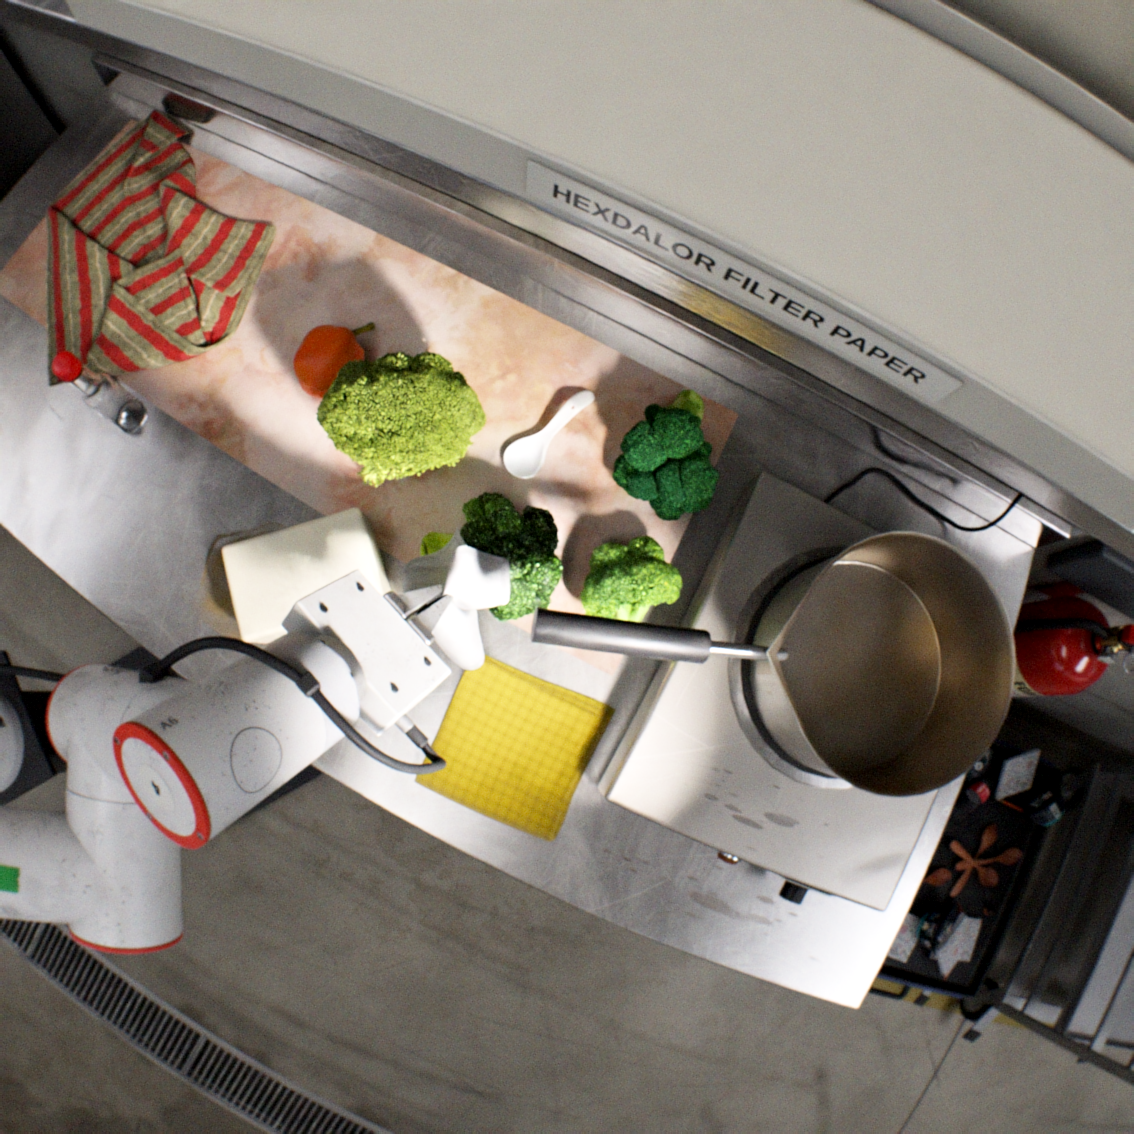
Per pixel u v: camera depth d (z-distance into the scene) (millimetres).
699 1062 1239
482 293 875
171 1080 1102
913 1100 1185
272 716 357
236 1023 1191
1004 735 1561
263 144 906
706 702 654
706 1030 1272
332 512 766
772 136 315
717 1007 1295
